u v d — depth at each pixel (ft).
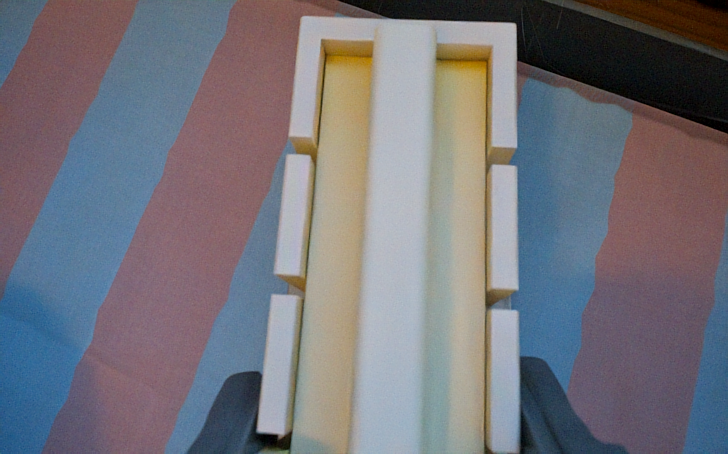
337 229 0.392
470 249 0.384
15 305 0.542
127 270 0.542
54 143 0.586
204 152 0.575
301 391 0.364
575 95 0.574
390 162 0.350
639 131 0.561
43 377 0.520
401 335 0.322
